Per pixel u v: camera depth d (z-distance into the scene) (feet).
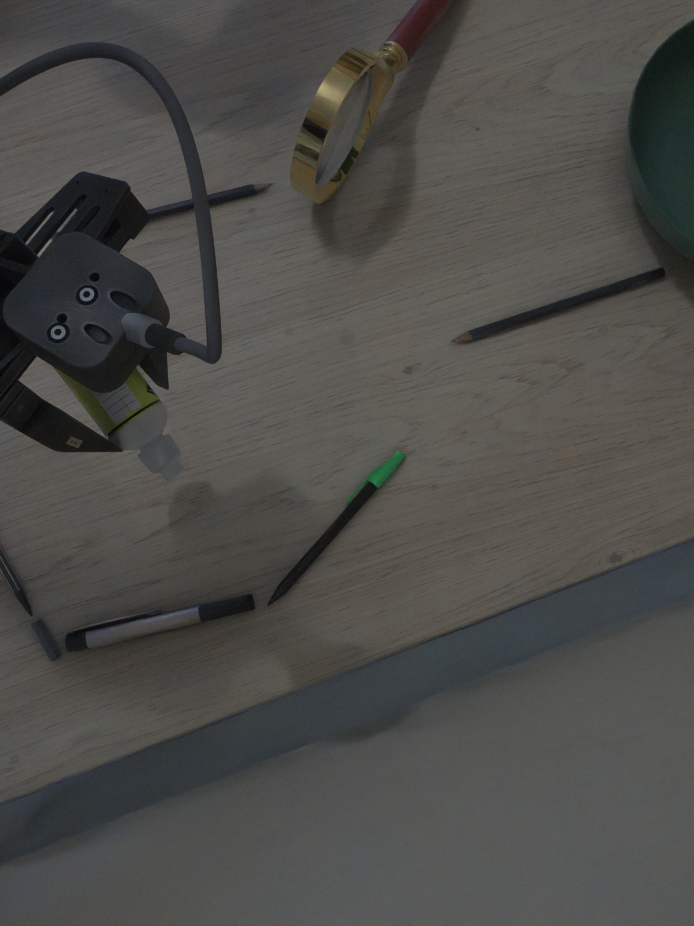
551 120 2.152
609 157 2.135
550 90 2.167
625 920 0.601
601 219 2.104
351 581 1.934
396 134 2.139
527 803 0.955
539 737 1.248
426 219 2.098
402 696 2.325
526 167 2.127
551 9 2.210
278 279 2.064
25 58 2.163
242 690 1.887
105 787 2.900
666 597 2.307
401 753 1.523
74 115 2.136
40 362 2.018
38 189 2.098
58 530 1.946
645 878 0.656
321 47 2.180
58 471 1.970
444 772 1.254
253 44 2.179
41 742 1.861
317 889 0.932
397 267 2.074
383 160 2.125
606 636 2.005
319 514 1.961
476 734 1.441
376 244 2.084
